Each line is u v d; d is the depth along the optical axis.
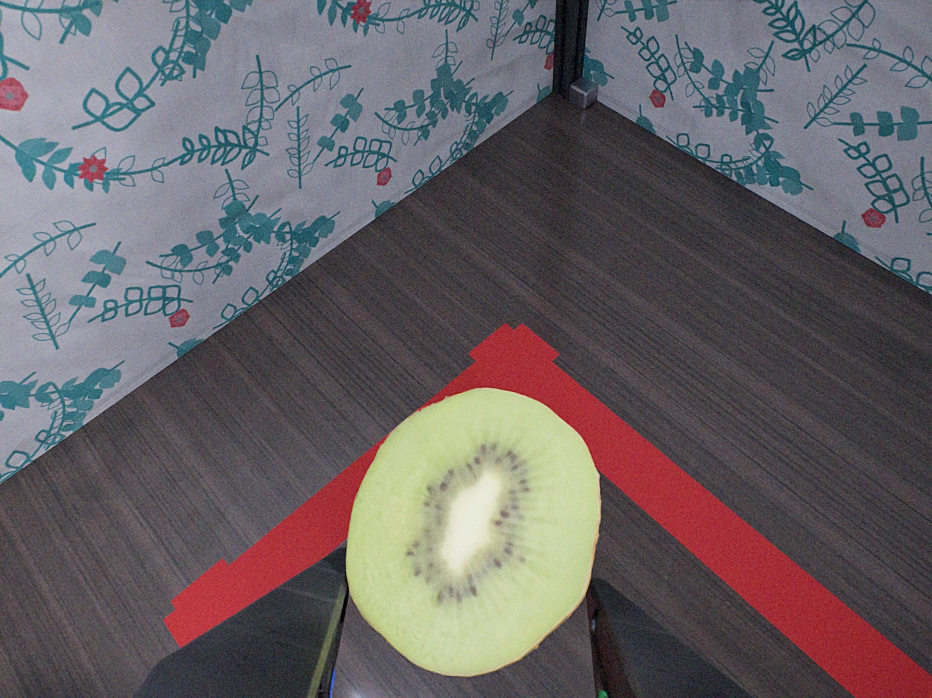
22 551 0.461
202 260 0.488
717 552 0.425
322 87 0.468
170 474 0.481
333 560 0.155
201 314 0.519
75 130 0.374
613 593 0.158
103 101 0.375
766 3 0.463
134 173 0.413
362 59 0.476
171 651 0.421
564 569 0.139
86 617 0.436
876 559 0.416
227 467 0.481
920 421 0.458
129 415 0.508
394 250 0.569
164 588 0.441
